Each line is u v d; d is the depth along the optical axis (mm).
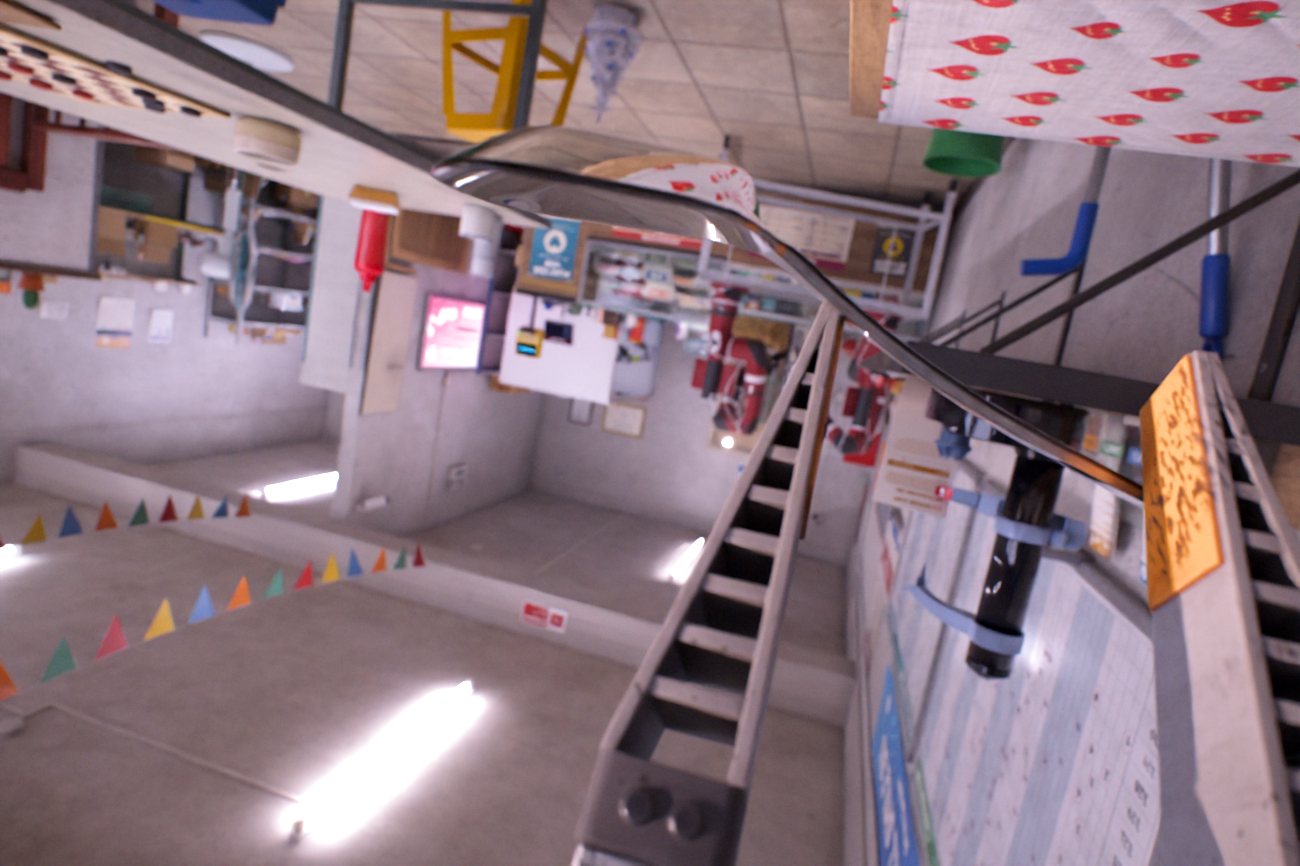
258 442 7857
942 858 1452
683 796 97
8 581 4021
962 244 3439
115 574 4336
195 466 6790
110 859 2350
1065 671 1030
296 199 7172
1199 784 107
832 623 5707
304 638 3992
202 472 6645
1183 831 108
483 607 4605
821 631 5496
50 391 5662
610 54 2256
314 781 2885
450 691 3731
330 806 2724
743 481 125
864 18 420
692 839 95
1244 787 96
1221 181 800
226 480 6539
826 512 7404
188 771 2812
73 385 5823
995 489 1668
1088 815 864
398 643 4133
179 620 3937
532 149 114
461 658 4095
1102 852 811
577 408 7969
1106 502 980
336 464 7785
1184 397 131
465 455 6637
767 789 3380
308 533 4891
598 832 96
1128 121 496
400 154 1408
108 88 1156
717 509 7687
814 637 5352
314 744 3111
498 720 3549
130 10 945
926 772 1758
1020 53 426
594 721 3697
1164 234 1051
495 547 6067
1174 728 116
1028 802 1062
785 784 3445
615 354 5524
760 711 103
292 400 8221
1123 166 1301
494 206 1846
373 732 3271
